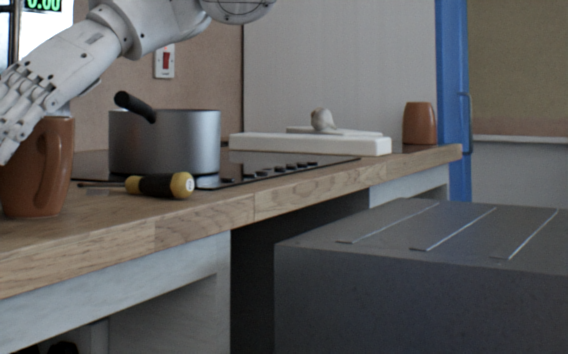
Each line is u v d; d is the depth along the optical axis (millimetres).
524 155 3144
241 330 1695
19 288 704
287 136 1774
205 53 2272
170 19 840
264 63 2409
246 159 1555
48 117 941
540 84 3164
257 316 1680
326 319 1035
